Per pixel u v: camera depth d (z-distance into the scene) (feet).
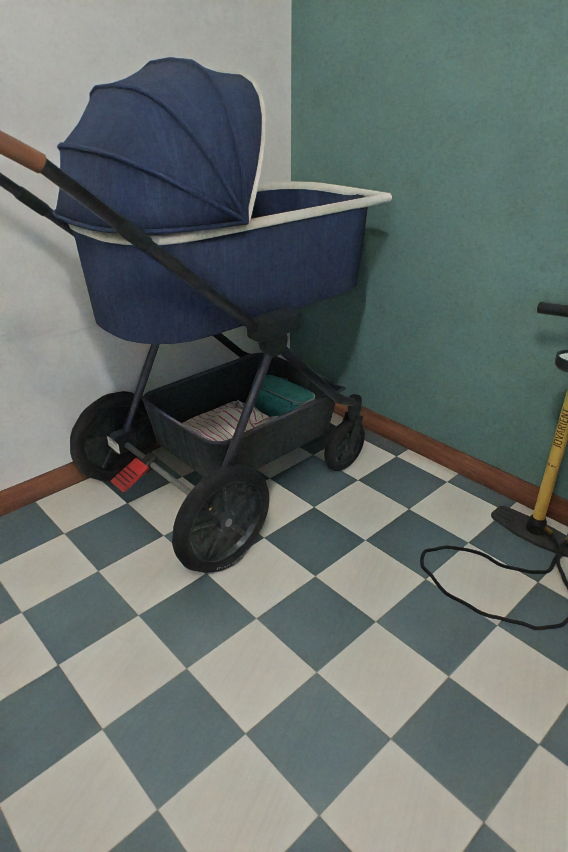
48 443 5.787
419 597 4.793
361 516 5.681
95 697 4.030
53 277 5.211
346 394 7.201
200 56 5.388
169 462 6.490
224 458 5.069
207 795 3.480
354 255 5.243
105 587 4.897
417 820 3.362
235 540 5.093
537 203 4.757
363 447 6.743
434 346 5.986
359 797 3.469
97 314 4.548
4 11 4.263
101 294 4.338
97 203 3.296
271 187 5.780
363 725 3.849
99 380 5.916
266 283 4.628
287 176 6.599
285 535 5.447
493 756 3.676
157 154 3.692
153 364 6.296
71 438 5.659
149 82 3.802
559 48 4.275
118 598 4.793
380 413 6.885
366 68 5.467
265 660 4.278
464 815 3.385
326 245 4.920
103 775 3.582
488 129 4.841
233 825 3.342
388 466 6.412
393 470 6.346
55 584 4.929
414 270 5.845
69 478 6.059
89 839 3.285
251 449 5.252
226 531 4.954
